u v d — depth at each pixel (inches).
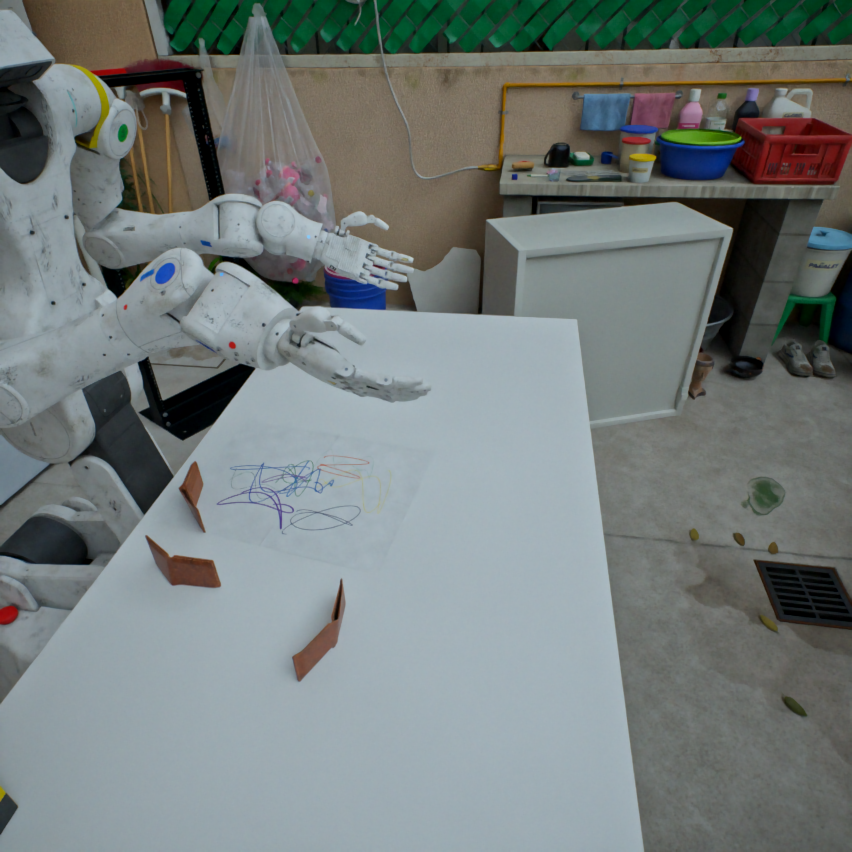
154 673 30.05
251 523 38.47
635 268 81.25
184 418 99.18
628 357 89.56
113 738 27.47
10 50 29.32
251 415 48.56
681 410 97.14
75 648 31.33
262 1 107.27
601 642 30.93
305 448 44.81
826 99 101.97
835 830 49.48
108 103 38.15
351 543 36.87
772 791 51.86
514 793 25.20
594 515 38.44
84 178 42.03
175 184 127.53
